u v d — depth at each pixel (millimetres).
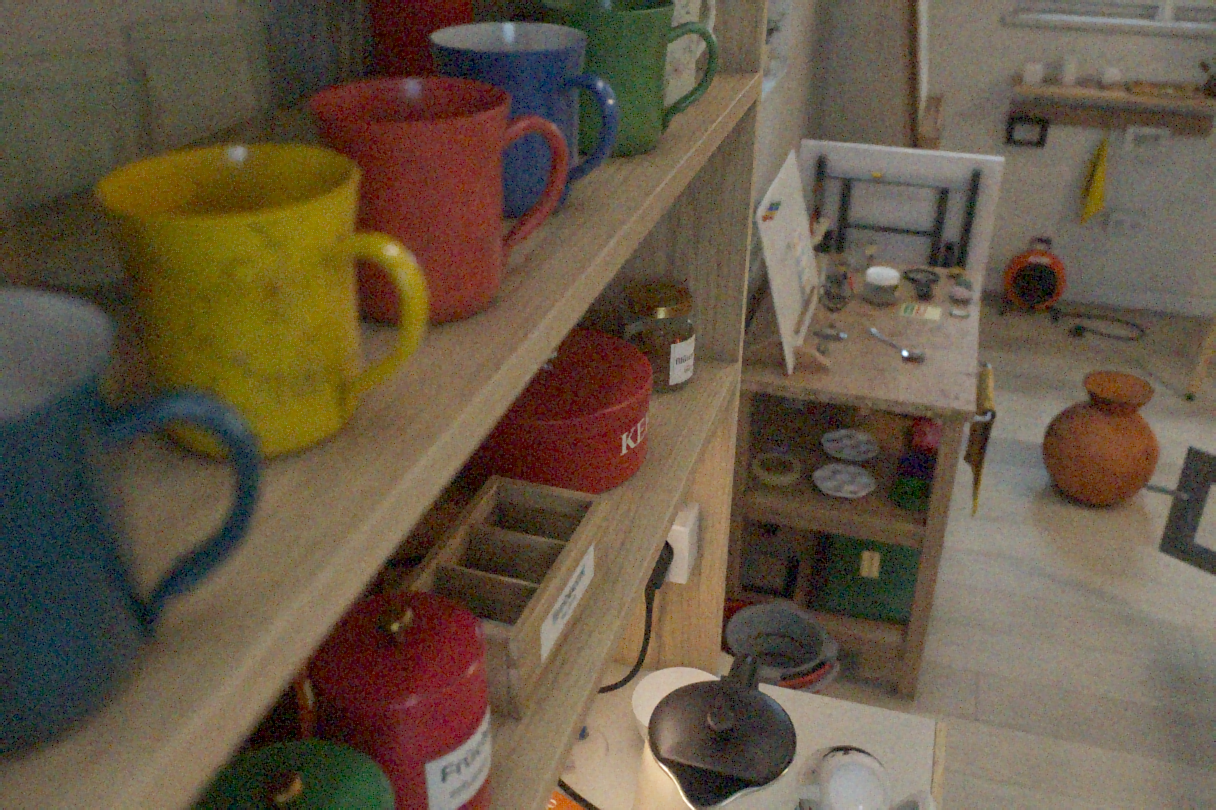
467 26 634
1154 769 2361
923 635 2453
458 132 453
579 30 686
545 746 642
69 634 266
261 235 351
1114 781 2331
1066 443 3170
